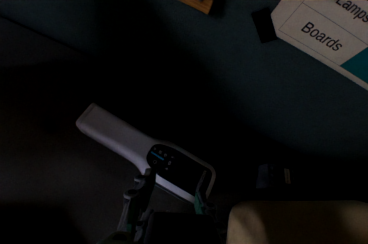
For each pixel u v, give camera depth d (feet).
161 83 1.178
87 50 1.144
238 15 0.647
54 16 0.972
